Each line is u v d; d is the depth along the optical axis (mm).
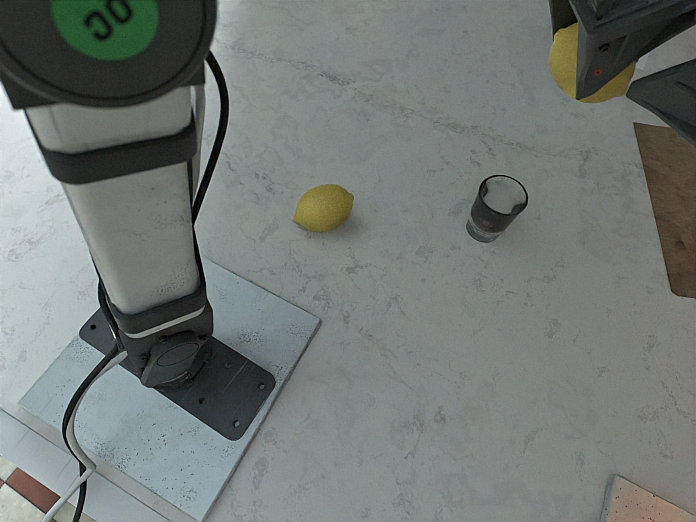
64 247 507
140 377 354
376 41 699
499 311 497
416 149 600
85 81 130
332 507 400
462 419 441
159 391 419
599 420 447
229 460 404
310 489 406
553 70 348
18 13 108
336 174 574
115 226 215
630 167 604
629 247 544
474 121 630
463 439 432
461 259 525
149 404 423
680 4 247
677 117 305
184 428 414
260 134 599
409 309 493
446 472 418
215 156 282
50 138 155
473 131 621
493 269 521
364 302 494
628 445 437
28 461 408
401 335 478
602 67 309
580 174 594
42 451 412
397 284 506
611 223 560
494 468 422
